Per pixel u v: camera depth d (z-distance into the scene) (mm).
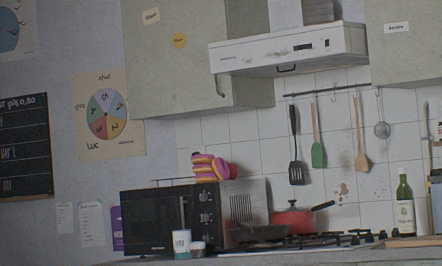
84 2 5380
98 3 5334
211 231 4414
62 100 5440
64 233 5415
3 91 5647
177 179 5070
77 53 5396
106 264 4483
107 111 5273
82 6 5386
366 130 4568
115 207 5252
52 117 5472
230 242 4452
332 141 4649
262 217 4677
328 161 4657
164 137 5113
